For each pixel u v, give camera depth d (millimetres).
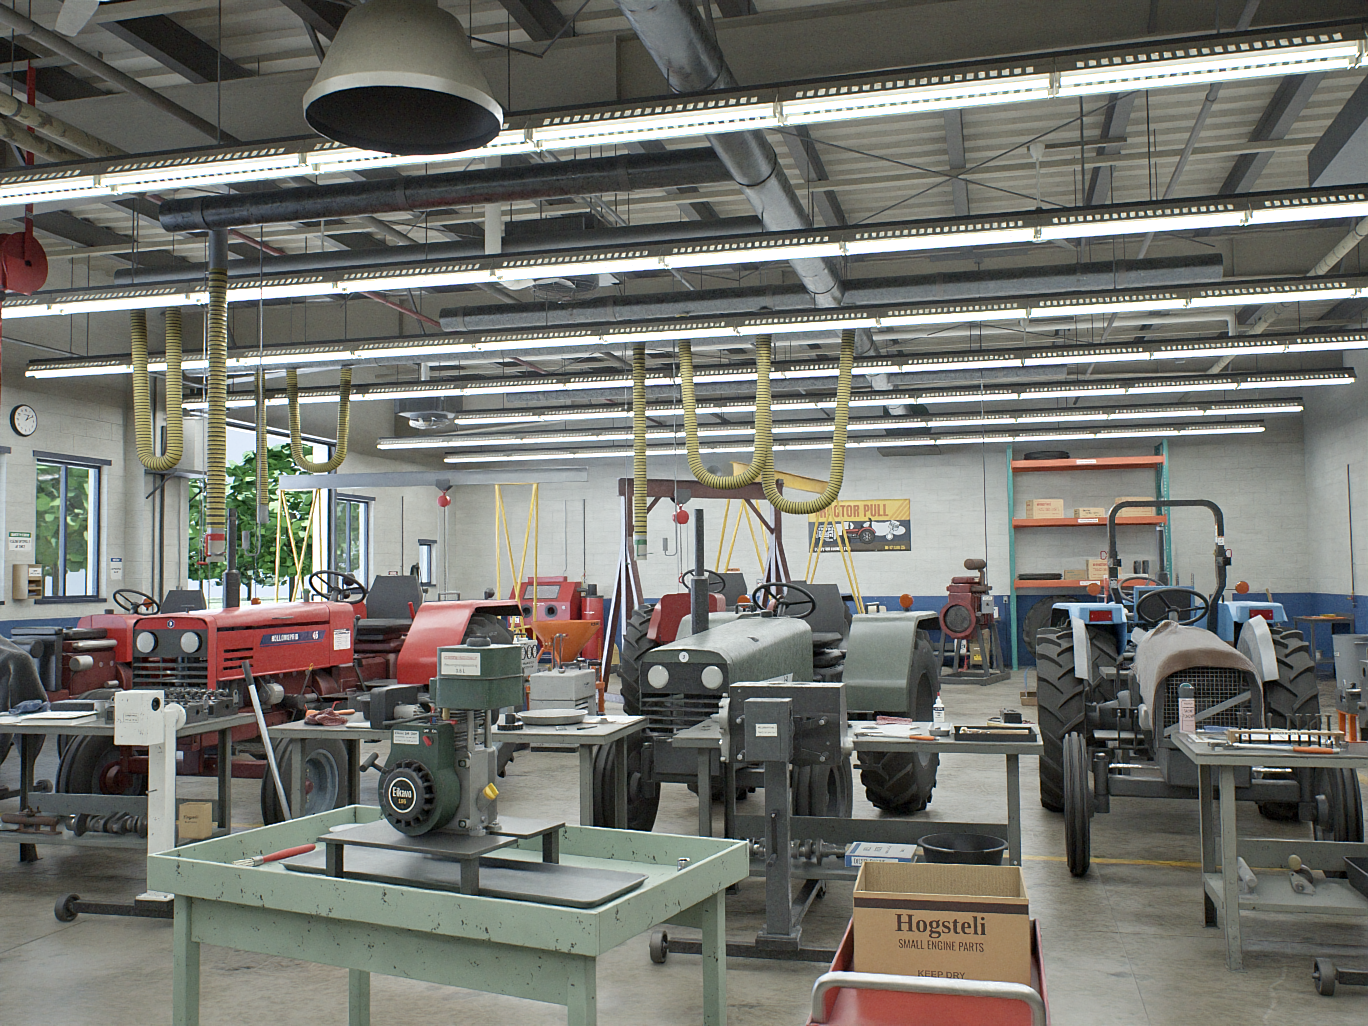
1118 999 4510
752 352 20033
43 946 5341
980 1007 2405
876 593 21775
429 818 2914
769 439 11442
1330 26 5190
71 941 5411
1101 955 5033
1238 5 6889
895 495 21782
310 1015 4448
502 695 2865
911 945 2523
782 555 14457
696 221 9197
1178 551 20595
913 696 7831
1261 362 18103
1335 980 4690
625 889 2824
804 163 10162
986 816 7959
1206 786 5463
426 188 8088
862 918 2546
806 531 22135
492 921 2498
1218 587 9904
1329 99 9700
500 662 2863
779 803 4903
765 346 11335
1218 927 5395
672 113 5745
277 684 7696
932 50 7293
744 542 22401
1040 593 21099
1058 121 9976
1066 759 6267
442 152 5194
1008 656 21174
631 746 6954
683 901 2714
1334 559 18577
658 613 11876
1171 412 16727
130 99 8599
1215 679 6084
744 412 22525
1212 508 9937
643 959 5055
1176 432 18986
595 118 5934
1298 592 20116
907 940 2525
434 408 17694
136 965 5058
